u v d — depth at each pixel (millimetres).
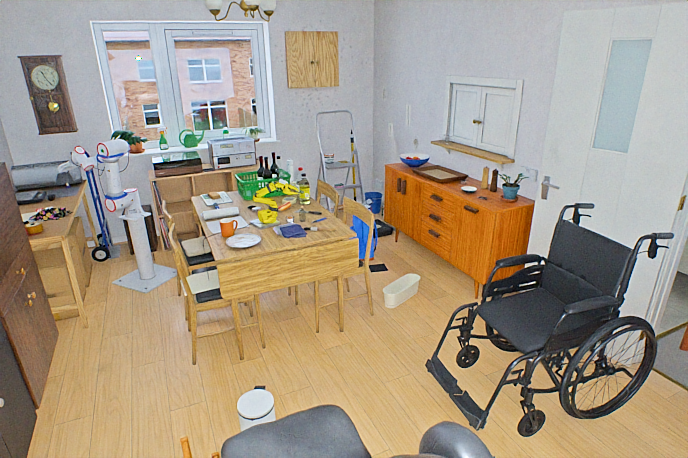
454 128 3838
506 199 3046
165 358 2711
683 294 3335
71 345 2837
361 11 4647
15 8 3437
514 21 3001
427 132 4189
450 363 2639
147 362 2676
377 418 2245
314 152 4985
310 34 4411
